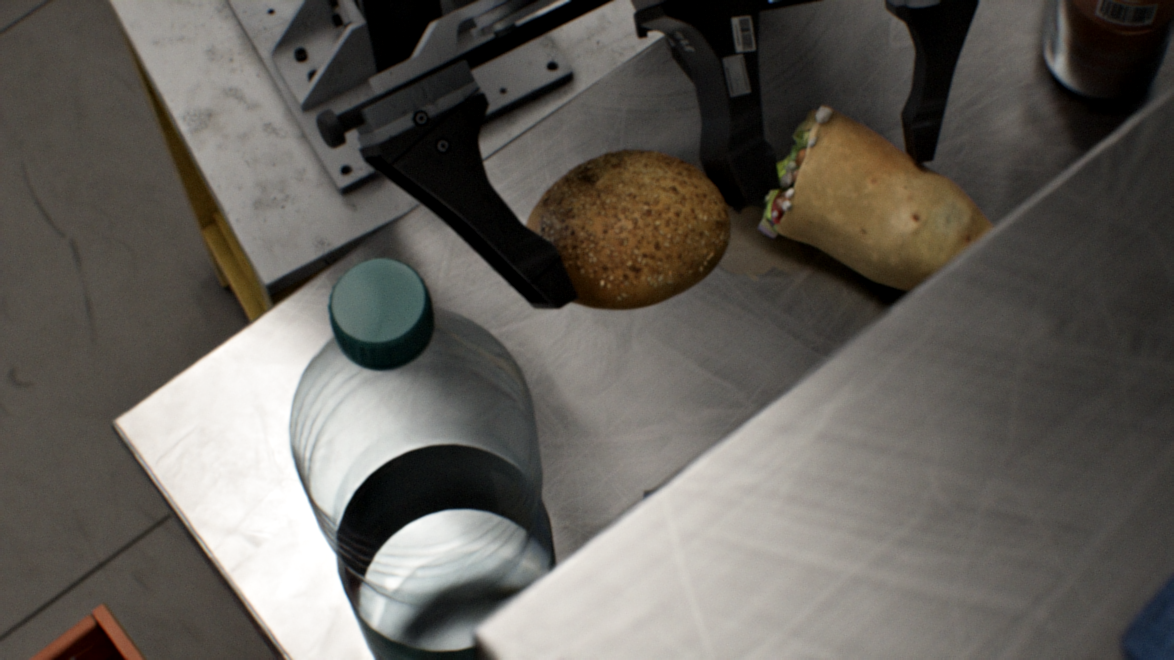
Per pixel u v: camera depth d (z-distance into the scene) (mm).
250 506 950
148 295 1985
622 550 338
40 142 2072
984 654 328
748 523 340
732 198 725
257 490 953
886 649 329
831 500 341
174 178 2047
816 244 986
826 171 971
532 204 1020
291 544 940
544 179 1027
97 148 2066
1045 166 1023
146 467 961
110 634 1474
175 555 1860
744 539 339
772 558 337
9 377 1948
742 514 341
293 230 1467
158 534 1869
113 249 2011
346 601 927
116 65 2114
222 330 1965
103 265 2003
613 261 696
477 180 677
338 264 1008
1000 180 1020
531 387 974
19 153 2067
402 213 1470
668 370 976
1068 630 330
